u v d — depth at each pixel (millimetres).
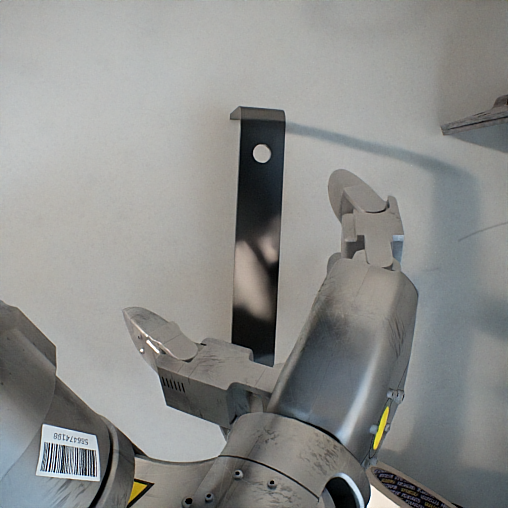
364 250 250
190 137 343
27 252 328
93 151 331
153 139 338
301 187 362
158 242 345
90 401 345
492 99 387
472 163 388
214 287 356
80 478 144
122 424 351
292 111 356
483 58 383
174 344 245
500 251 400
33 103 320
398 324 215
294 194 361
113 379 347
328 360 203
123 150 335
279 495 165
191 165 345
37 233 328
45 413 133
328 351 205
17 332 137
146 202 341
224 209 352
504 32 385
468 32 378
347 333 207
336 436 191
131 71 331
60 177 328
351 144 366
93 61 326
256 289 322
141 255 344
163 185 342
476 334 402
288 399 200
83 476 145
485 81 385
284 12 348
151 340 249
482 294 400
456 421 406
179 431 359
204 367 233
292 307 368
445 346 397
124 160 336
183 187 345
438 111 378
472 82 382
